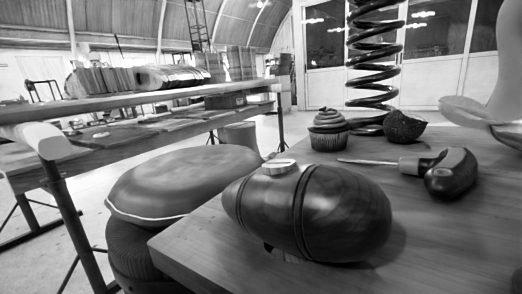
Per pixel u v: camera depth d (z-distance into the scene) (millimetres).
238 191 170
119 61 7263
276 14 11686
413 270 136
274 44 13148
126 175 485
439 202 199
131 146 1169
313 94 5292
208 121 1590
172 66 1580
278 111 2164
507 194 201
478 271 132
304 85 5310
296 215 128
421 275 133
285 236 134
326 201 121
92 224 1604
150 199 387
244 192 163
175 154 602
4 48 5220
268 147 2952
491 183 220
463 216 178
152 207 379
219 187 410
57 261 1277
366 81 378
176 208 378
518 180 221
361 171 272
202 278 148
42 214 1809
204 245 174
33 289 1105
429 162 230
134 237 418
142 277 381
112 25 6411
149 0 6736
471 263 137
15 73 5419
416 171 237
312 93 5298
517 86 653
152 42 7551
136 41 7128
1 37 4867
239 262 155
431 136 373
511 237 154
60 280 1144
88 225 1597
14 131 790
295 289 131
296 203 129
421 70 4048
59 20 5477
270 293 131
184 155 593
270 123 4431
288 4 11652
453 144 329
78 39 5944
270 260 154
